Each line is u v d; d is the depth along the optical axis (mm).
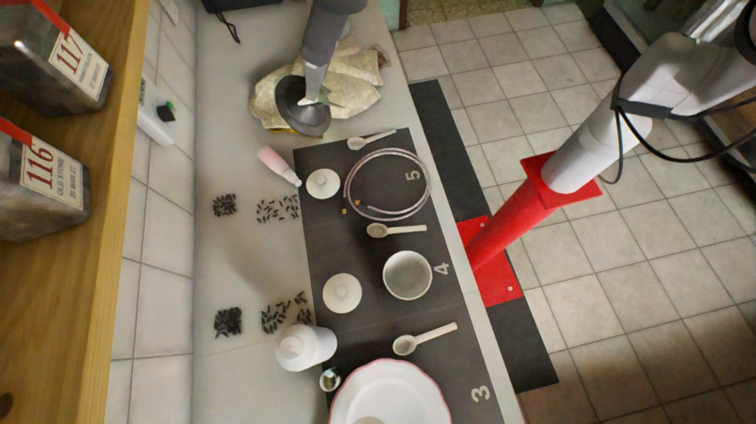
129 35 344
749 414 1288
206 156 755
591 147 536
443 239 664
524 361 1373
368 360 573
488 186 1724
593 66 2073
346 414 526
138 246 500
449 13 2300
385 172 731
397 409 535
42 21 250
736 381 1335
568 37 2185
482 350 577
